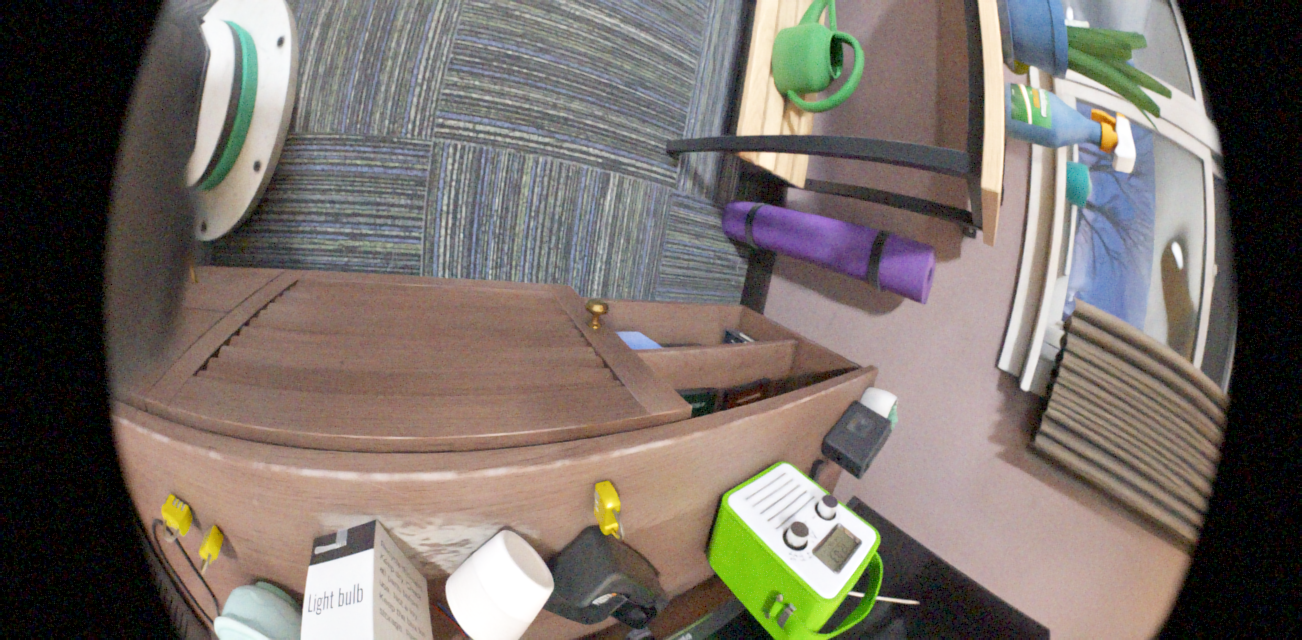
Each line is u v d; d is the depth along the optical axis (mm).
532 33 554
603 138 717
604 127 711
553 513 221
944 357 580
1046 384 350
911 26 582
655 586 258
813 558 257
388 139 450
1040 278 376
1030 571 284
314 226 386
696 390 577
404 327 301
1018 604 278
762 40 600
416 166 501
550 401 267
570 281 765
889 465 670
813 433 456
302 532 98
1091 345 235
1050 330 393
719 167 928
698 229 942
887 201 609
